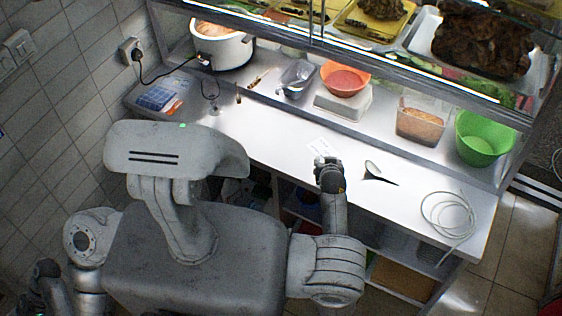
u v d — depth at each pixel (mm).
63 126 1497
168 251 644
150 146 479
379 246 1612
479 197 1356
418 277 1790
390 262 1844
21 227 1462
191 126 483
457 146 1389
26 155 1379
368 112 1562
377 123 1526
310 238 700
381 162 1466
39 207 1520
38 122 1379
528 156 2424
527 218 2155
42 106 1370
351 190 1400
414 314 1882
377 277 1803
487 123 1414
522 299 1870
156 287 608
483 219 1303
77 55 1428
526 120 1117
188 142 474
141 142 480
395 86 1613
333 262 661
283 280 656
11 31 1137
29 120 1339
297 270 661
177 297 602
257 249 642
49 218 1590
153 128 483
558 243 1896
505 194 2263
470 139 1458
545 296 1863
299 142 1537
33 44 1191
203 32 1646
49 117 1419
